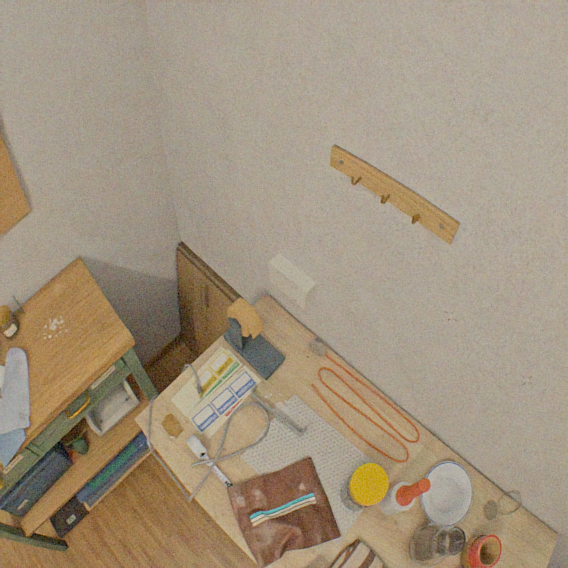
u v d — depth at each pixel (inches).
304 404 39.39
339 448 36.27
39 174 34.46
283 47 25.32
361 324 37.36
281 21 23.86
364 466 29.84
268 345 42.88
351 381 41.23
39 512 38.60
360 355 40.51
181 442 35.88
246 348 42.51
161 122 46.16
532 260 19.12
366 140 25.04
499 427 28.44
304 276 39.91
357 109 24.05
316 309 42.32
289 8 22.61
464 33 15.18
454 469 33.46
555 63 11.83
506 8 12.29
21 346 35.71
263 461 35.23
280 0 22.64
